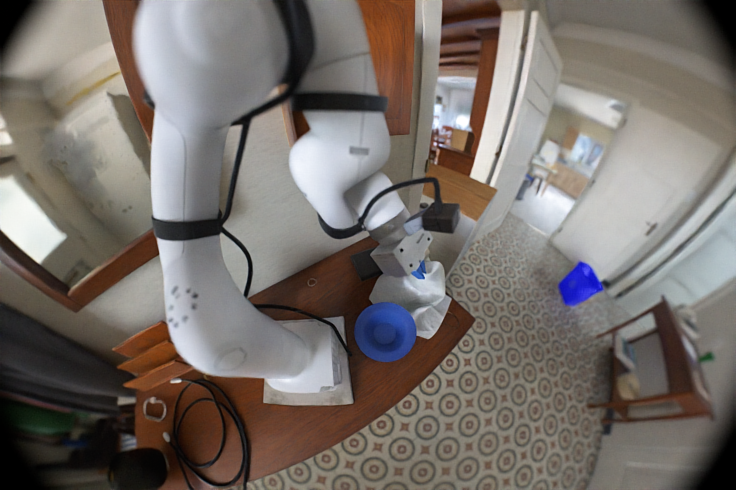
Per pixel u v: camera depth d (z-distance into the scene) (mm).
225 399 182
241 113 60
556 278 1175
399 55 181
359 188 218
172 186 88
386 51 167
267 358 118
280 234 362
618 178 560
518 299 1098
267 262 379
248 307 117
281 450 135
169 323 61
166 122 55
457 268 1415
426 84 323
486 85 806
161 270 191
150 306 186
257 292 407
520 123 726
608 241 794
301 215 371
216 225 140
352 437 540
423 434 531
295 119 179
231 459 95
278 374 142
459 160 1385
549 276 1211
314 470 372
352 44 67
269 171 267
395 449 480
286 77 68
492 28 455
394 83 215
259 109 83
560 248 1443
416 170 517
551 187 3438
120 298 122
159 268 186
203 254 123
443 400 667
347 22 54
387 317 332
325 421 189
